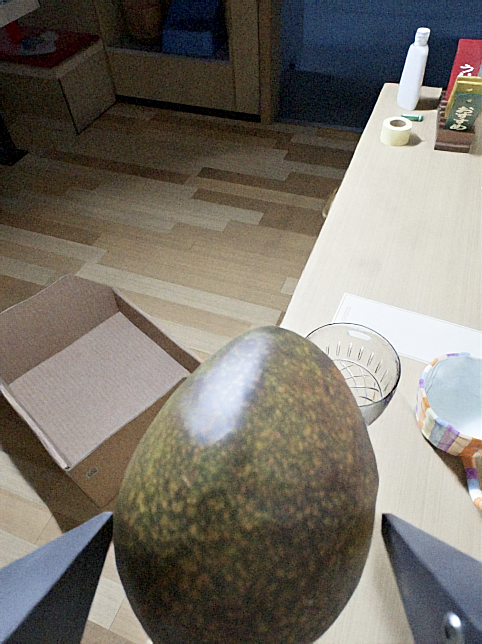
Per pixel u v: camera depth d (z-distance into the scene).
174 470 0.105
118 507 0.115
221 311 1.781
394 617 0.380
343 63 3.209
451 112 0.773
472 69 0.853
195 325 1.742
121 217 2.198
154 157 2.534
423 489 0.445
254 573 0.095
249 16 2.310
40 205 2.290
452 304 0.595
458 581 0.085
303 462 0.106
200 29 2.547
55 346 1.651
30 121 2.815
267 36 2.346
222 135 2.655
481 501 0.408
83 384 1.585
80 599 0.099
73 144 2.664
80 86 2.642
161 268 1.955
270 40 2.356
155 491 0.105
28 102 2.704
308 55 3.327
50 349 1.642
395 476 0.455
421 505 0.436
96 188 2.365
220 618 0.094
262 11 2.270
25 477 1.388
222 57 2.540
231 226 2.116
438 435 0.450
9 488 1.369
